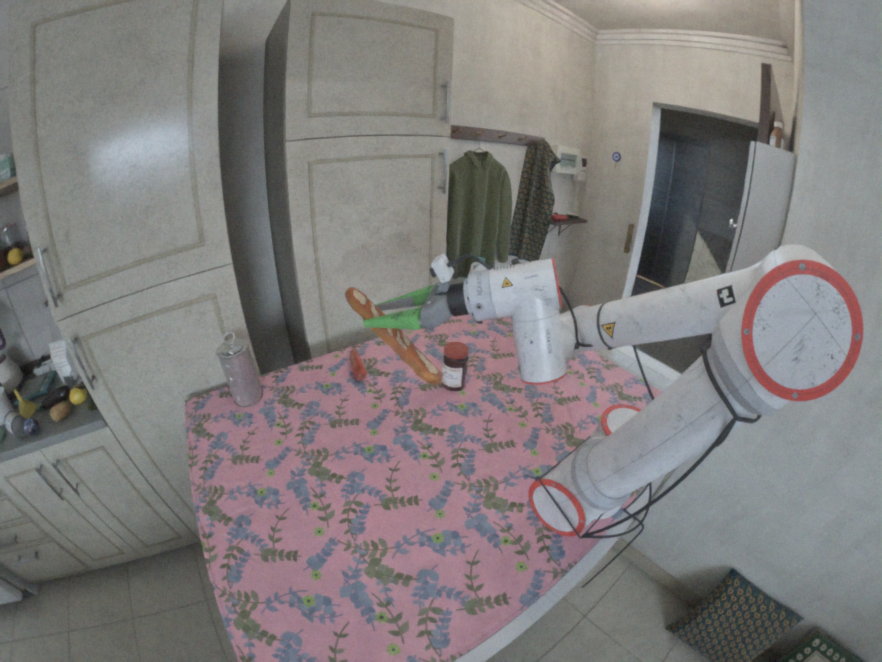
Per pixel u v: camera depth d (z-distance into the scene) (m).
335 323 1.198
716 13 0.910
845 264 0.392
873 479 0.316
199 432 0.717
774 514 0.606
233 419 0.779
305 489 0.630
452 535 0.563
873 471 0.321
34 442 0.471
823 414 0.484
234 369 0.766
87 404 0.679
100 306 0.581
